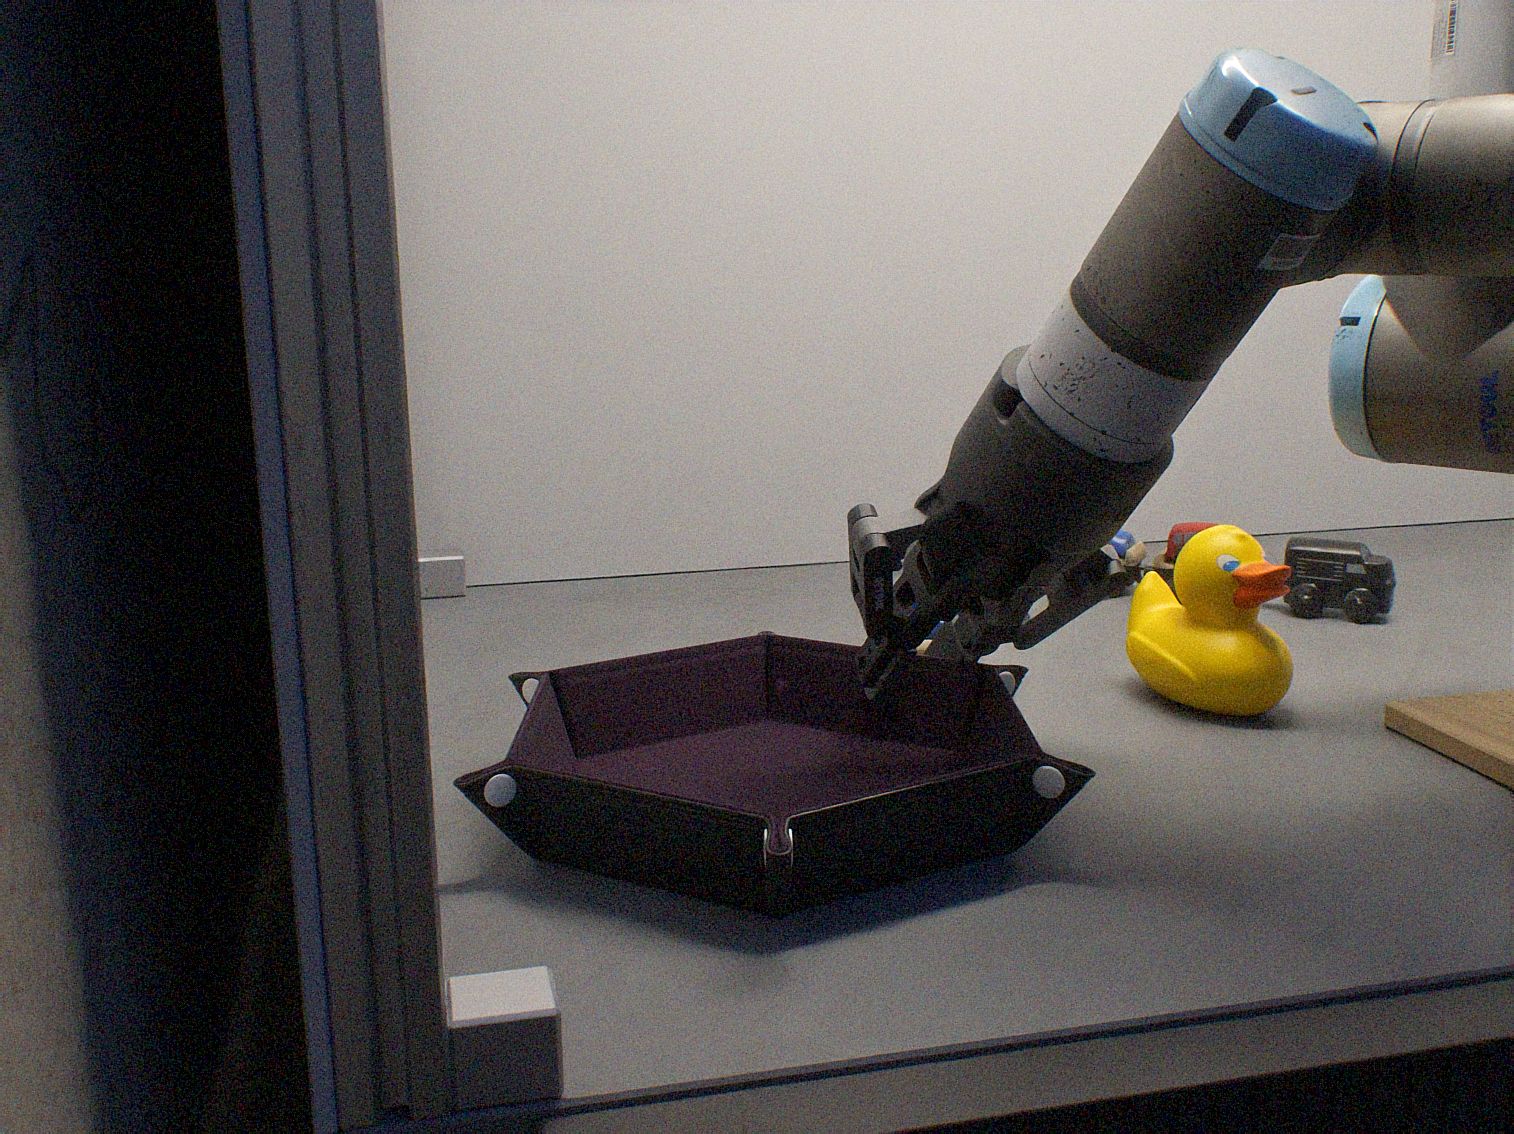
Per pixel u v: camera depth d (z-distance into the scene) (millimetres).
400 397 357
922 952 488
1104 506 562
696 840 513
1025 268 1037
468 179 940
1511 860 552
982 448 572
